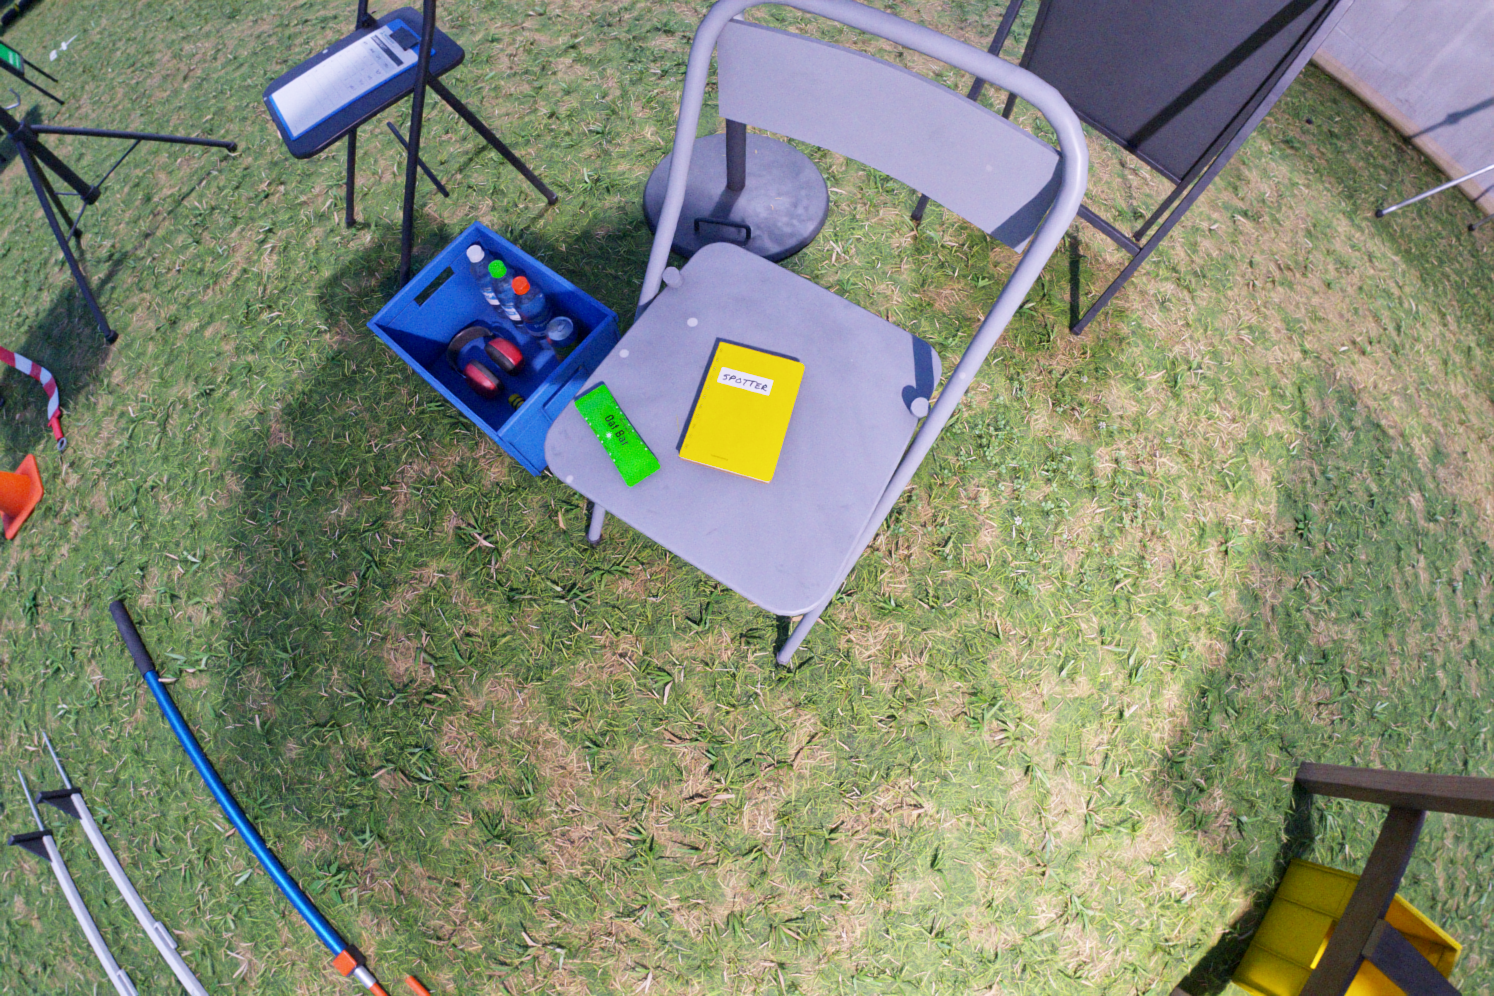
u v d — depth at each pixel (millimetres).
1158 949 799
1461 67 1240
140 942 756
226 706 940
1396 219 1434
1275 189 1424
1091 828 886
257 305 1233
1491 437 1133
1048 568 1044
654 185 1311
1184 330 1211
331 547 1052
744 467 616
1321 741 909
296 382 1175
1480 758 854
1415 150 1587
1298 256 1332
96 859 801
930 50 403
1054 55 1046
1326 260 1316
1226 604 1013
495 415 1135
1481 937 689
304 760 916
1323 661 954
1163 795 898
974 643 1002
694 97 528
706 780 929
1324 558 1040
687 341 678
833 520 610
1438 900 753
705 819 907
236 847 844
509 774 926
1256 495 1090
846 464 629
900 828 899
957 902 853
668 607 1024
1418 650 958
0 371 1218
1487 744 863
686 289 702
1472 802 511
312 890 835
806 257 1268
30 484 1077
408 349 1087
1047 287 1236
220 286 1277
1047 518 1076
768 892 866
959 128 458
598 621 1015
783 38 465
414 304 1029
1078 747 936
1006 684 977
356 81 869
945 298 1237
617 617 1018
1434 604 992
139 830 839
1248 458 1119
